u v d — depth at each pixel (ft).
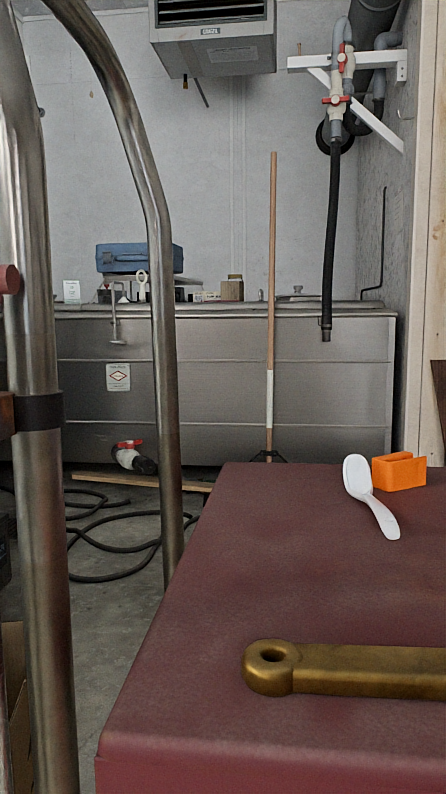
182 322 7.678
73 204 14.181
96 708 3.833
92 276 14.407
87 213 14.172
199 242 13.936
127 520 7.194
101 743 0.810
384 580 1.253
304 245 13.634
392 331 7.346
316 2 12.775
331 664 0.902
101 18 13.406
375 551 1.401
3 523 5.221
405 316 7.334
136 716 0.846
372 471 1.885
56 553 0.995
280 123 13.271
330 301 7.252
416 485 1.885
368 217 11.240
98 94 13.687
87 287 14.468
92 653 4.442
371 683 0.864
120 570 5.833
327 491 1.853
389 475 1.831
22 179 0.904
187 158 13.660
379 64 7.479
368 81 9.685
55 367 0.976
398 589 1.213
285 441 7.756
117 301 8.474
